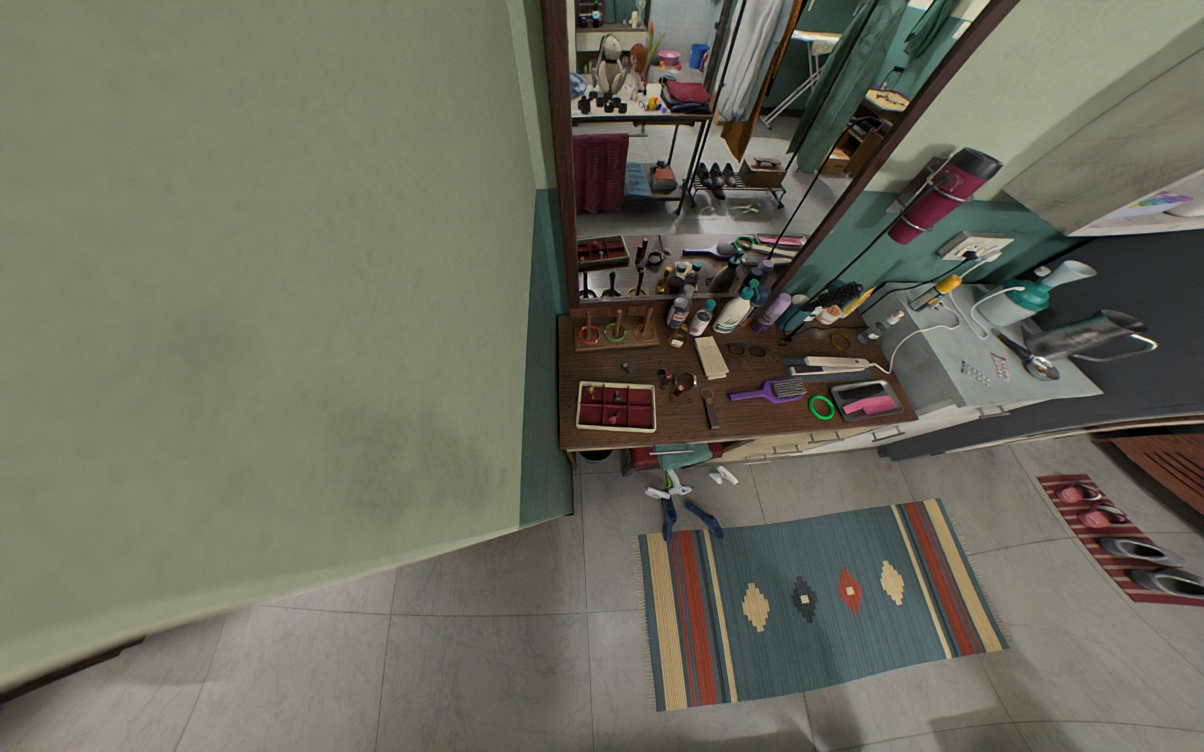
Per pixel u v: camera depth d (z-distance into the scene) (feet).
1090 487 3.964
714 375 2.649
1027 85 1.257
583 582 3.892
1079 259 2.210
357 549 0.267
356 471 0.277
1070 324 2.062
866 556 3.881
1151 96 1.283
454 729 3.106
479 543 4.132
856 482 4.394
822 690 3.188
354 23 0.265
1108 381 2.109
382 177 0.331
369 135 0.304
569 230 1.977
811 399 2.505
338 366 0.263
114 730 3.010
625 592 3.825
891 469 4.462
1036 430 2.543
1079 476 4.218
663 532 4.104
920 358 2.438
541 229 2.053
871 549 3.919
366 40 0.285
